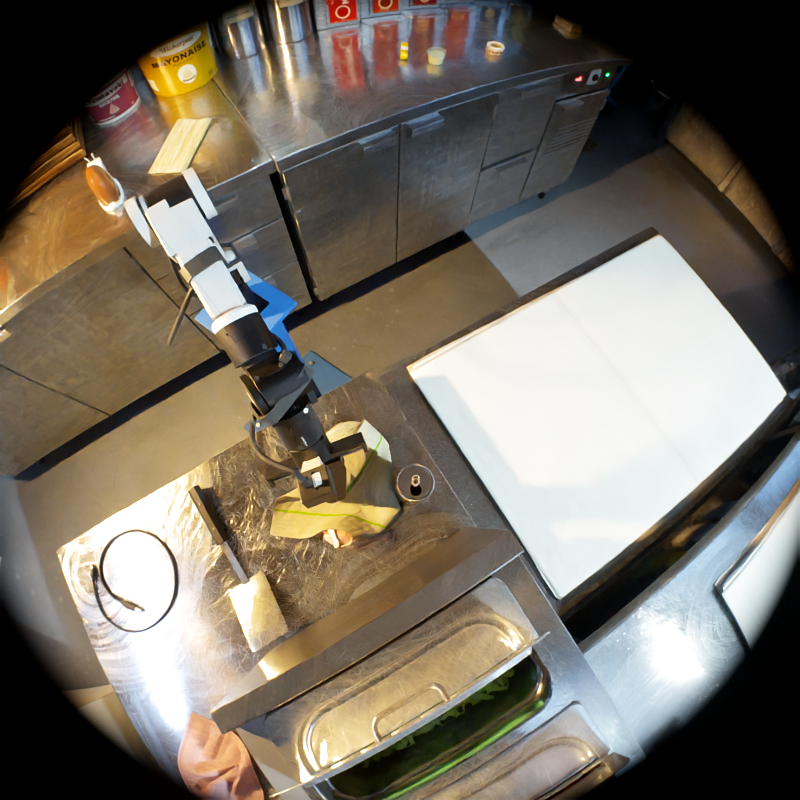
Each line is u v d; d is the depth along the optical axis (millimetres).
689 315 927
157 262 1064
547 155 1623
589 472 809
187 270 405
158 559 669
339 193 1212
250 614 624
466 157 1366
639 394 862
